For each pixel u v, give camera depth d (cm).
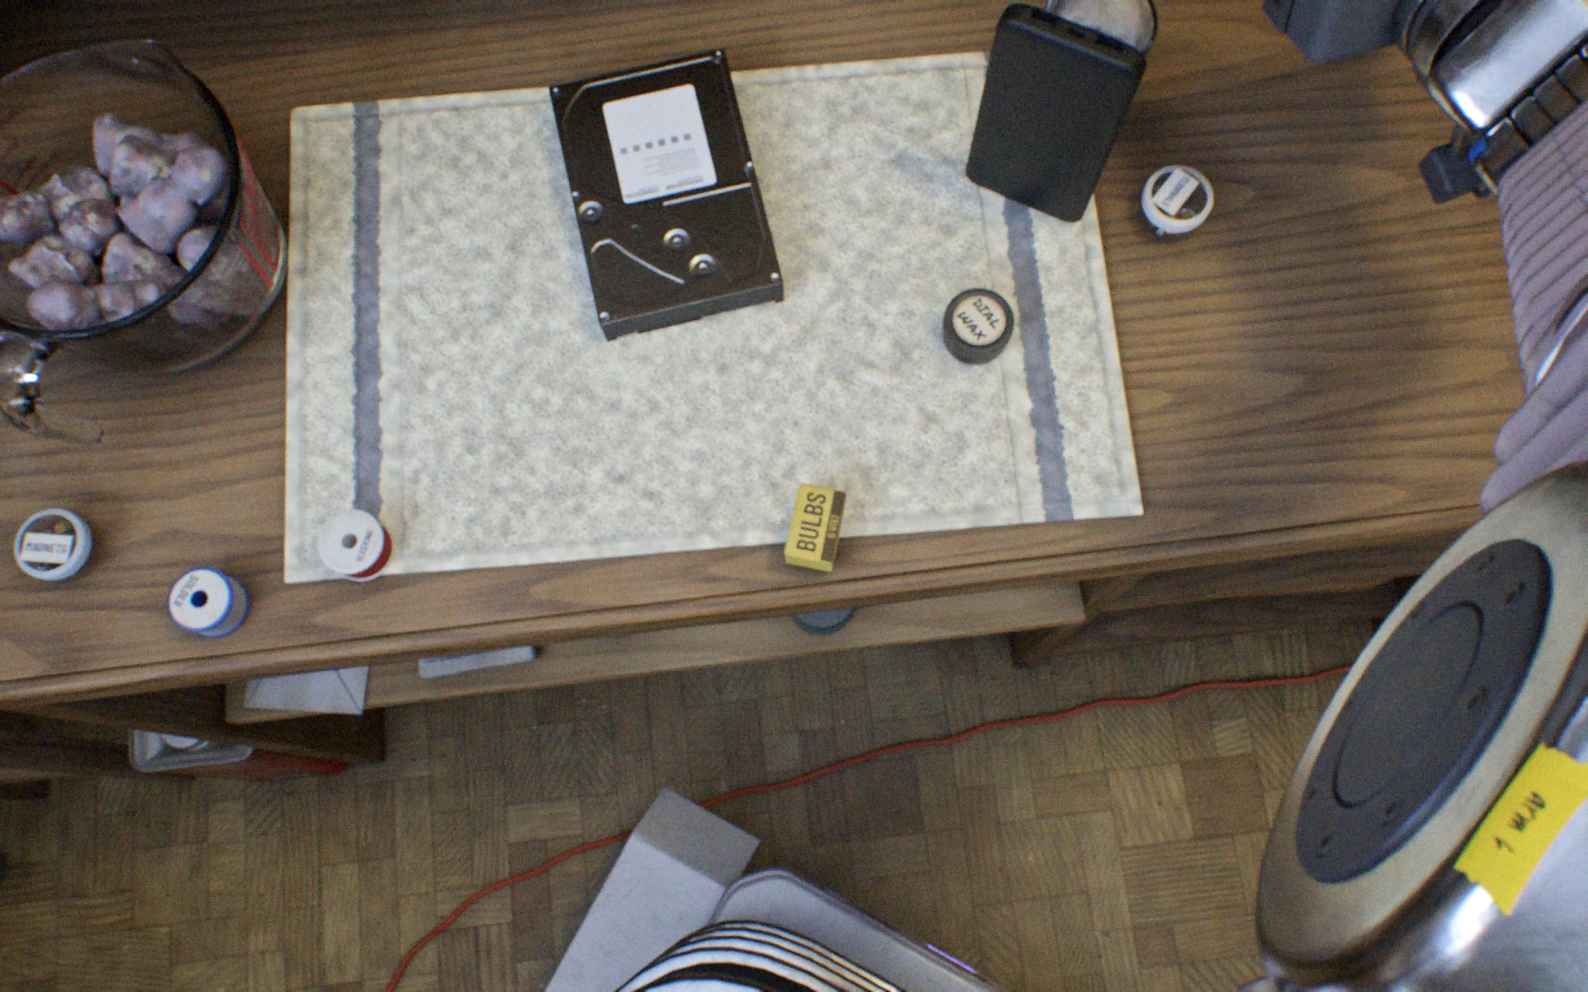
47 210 68.0
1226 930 129.2
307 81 77.5
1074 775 133.2
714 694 135.8
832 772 133.7
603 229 71.5
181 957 130.3
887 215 74.2
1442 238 73.8
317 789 134.1
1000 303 70.4
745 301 71.7
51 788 134.6
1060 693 135.3
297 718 112.7
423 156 75.7
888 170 74.9
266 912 131.2
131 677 69.0
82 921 131.3
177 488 71.4
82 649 69.3
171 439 72.1
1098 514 69.8
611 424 71.5
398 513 70.4
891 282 73.2
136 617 69.7
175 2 79.0
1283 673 135.4
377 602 69.7
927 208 74.3
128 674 69.0
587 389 72.0
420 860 132.2
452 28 78.3
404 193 75.1
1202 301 73.1
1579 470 21.4
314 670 71.8
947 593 72.1
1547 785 17.0
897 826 132.2
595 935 115.1
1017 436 70.9
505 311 73.2
